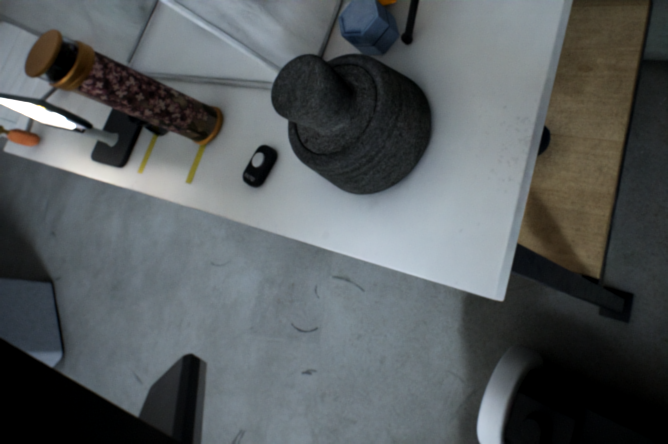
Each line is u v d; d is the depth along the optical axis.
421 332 1.282
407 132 0.497
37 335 1.860
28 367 0.117
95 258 2.015
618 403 0.956
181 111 0.651
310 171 0.594
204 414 1.503
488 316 1.219
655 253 1.100
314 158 0.494
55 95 0.962
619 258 1.130
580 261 0.886
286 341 1.460
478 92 0.525
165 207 1.925
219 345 1.569
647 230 1.124
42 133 0.933
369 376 1.305
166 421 0.162
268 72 0.688
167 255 1.825
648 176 1.163
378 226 0.524
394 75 0.507
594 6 1.049
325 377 1.362
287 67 0.475
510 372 0.979
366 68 0.504
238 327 1.559
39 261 2.191
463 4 0.576
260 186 0.623
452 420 1.173
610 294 0.966
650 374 1.027
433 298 1.299
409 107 0.501
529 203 0.965
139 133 0.784
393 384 1.268
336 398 1.326
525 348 1.050
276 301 1.527
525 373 0.993
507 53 0.525
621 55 0.984
